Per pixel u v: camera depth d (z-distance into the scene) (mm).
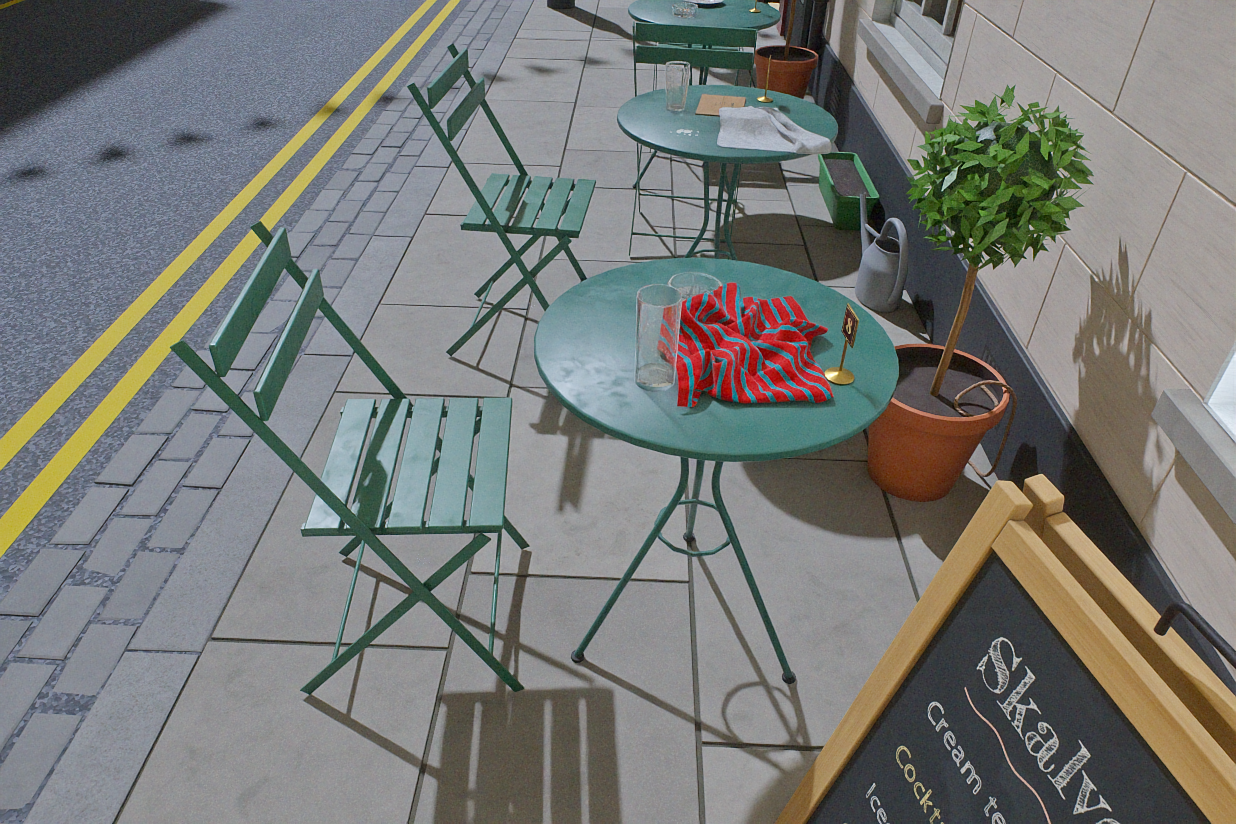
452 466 1564
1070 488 1884
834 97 4313
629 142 4230
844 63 4189
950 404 2078
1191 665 751
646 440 1214
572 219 2427
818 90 4710
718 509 1617
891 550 2045
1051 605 831
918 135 3041
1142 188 1682
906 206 3101
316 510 1463
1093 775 782
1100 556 852
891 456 2124
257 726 1636
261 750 1597
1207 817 676
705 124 2293
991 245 1840
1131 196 1719
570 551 2019
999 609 901
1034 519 925
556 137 4258
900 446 2081
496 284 3045
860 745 1101
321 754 1593
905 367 2203
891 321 2901
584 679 1737
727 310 1459
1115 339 1756
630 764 1592
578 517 2110
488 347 2715
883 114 3487
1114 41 1801
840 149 4146
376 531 1439
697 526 2094
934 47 3133
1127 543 1663
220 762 1576
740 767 1592
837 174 3602
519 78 5047
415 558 1991
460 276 3087
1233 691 1368
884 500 2193
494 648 1792
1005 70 2335
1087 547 862
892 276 2862
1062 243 1988
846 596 1927
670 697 1708
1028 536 872
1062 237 1997
